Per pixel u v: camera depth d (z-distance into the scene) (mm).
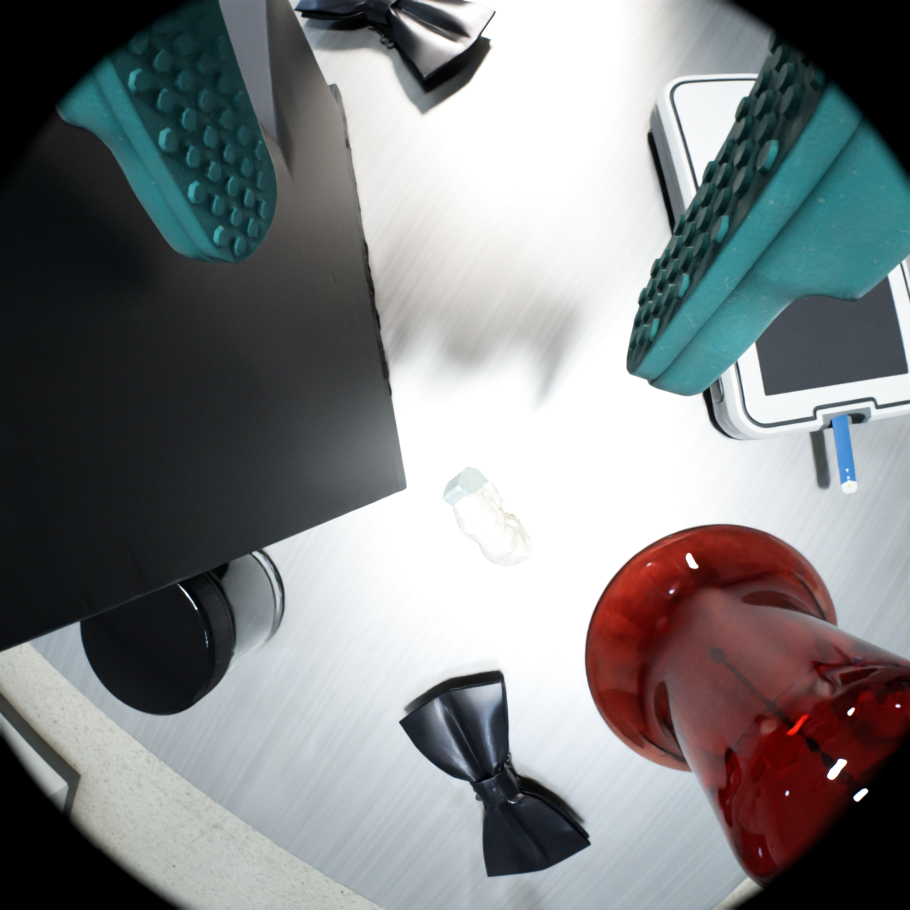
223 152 60
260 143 66
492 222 242
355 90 249
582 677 238
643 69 233
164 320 69
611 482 236
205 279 83
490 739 224
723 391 210
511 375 241
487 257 242
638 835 234
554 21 237
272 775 255
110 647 187
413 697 247
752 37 225
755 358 203
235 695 257
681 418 233
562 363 238
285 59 149
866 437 222
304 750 253
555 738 239
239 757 257
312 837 253
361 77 249
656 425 234
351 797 251
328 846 252
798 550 226
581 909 237
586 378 237
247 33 134
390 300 247
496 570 242
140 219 66
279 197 127
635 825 235
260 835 1208
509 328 241
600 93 235
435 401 245
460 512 212
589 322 237
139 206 66
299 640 253
